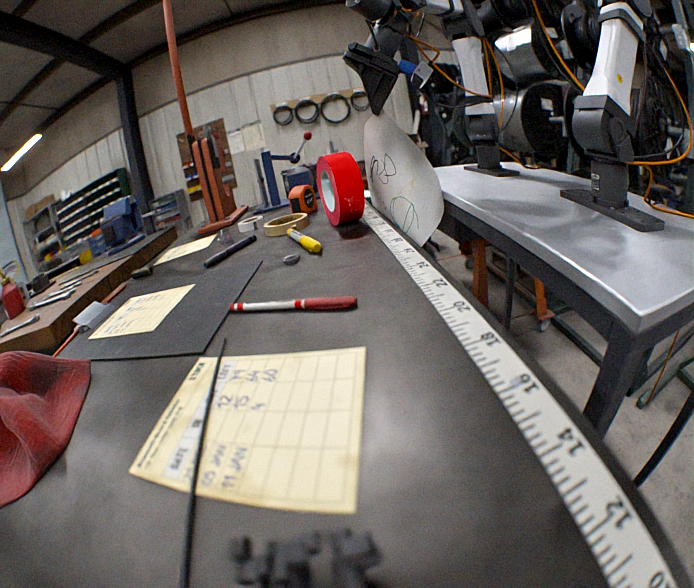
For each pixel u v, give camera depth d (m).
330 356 0.227
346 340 0.243
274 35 3.563
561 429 0.122
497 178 0.597
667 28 0.292
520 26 1.282
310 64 3.769
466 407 0.159
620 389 0.154
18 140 2.913
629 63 0.192
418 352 0.213
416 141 4.180
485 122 0.600
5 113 1.871
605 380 0.166
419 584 0.079
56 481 0.121
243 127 4.040
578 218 0.295
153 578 0.080
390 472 0.133
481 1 3.433
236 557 0.079
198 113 3.852
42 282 0.761
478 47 0.528
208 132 0.847
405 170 0.495
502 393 0.158
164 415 0.189
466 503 0.108
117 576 0.074
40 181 3.567
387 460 0.140
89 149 3.643
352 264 0.385
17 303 0.561
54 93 2.598
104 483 0.130
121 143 3.765
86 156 3.691
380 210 0.617
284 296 0.338
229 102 3.849
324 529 0.111
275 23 3.474
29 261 3.773
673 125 0.565
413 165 0.496
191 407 0.195
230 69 3.718
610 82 0.214
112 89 3.388
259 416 0.182
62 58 1.699
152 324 0.329
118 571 0.077
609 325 0.162
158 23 2.604
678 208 2.540
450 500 0.112
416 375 0.192
